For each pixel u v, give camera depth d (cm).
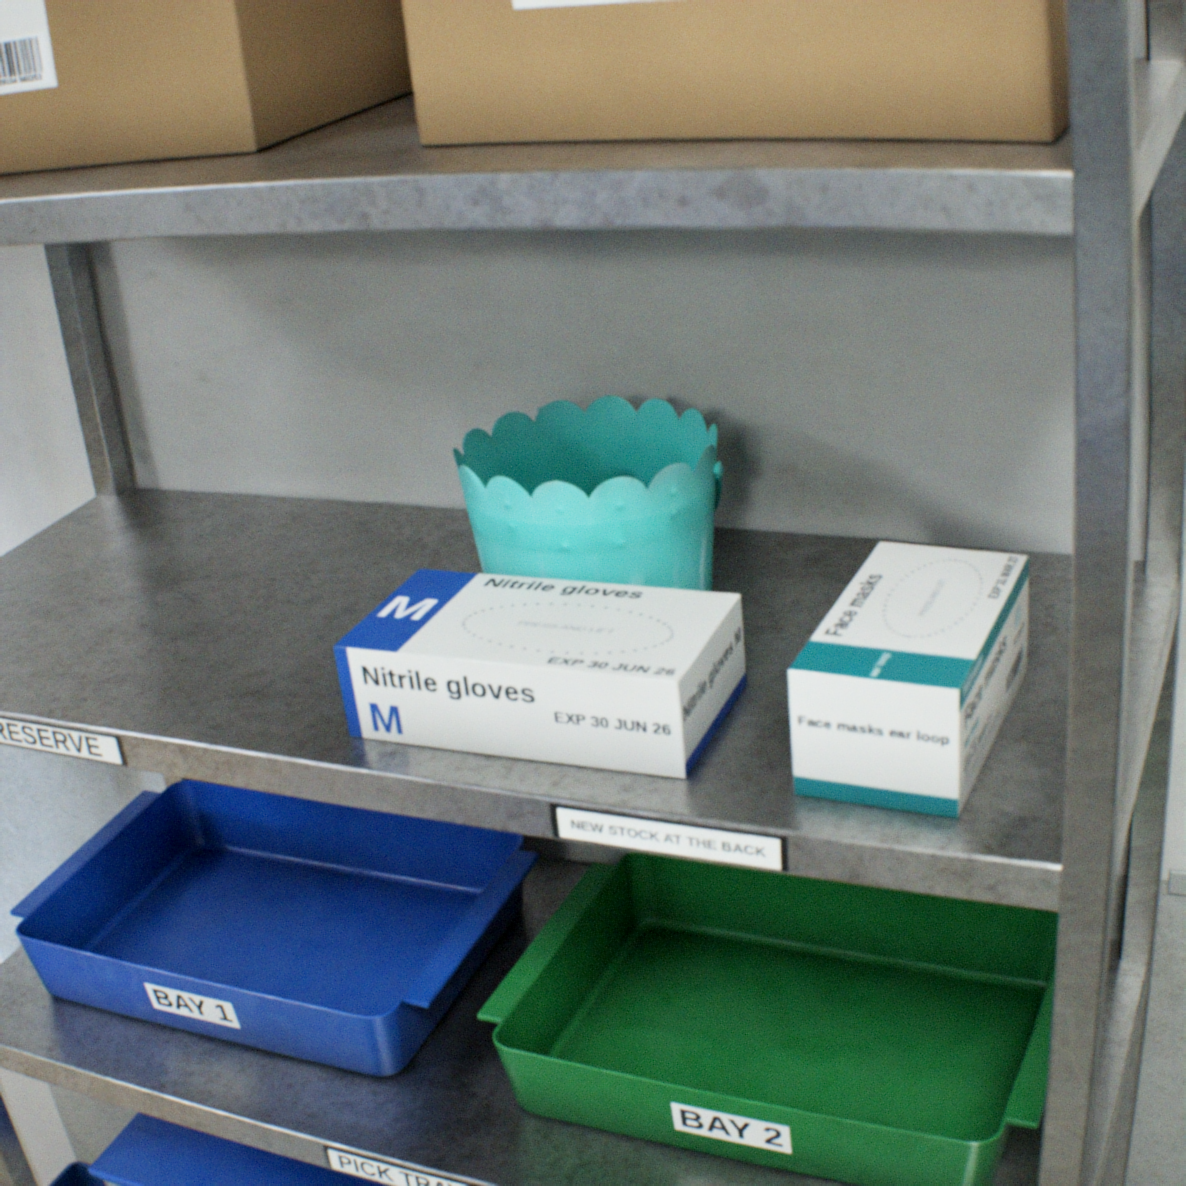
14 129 105.3
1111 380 76.1
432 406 144.1
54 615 134.1
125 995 140.3
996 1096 122.3
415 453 147.0
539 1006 131.4
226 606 132.0
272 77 100.3
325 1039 132.0
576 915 138.0
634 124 87.7
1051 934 131.5
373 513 146.9
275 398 150.6
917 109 80.7
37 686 122.4
